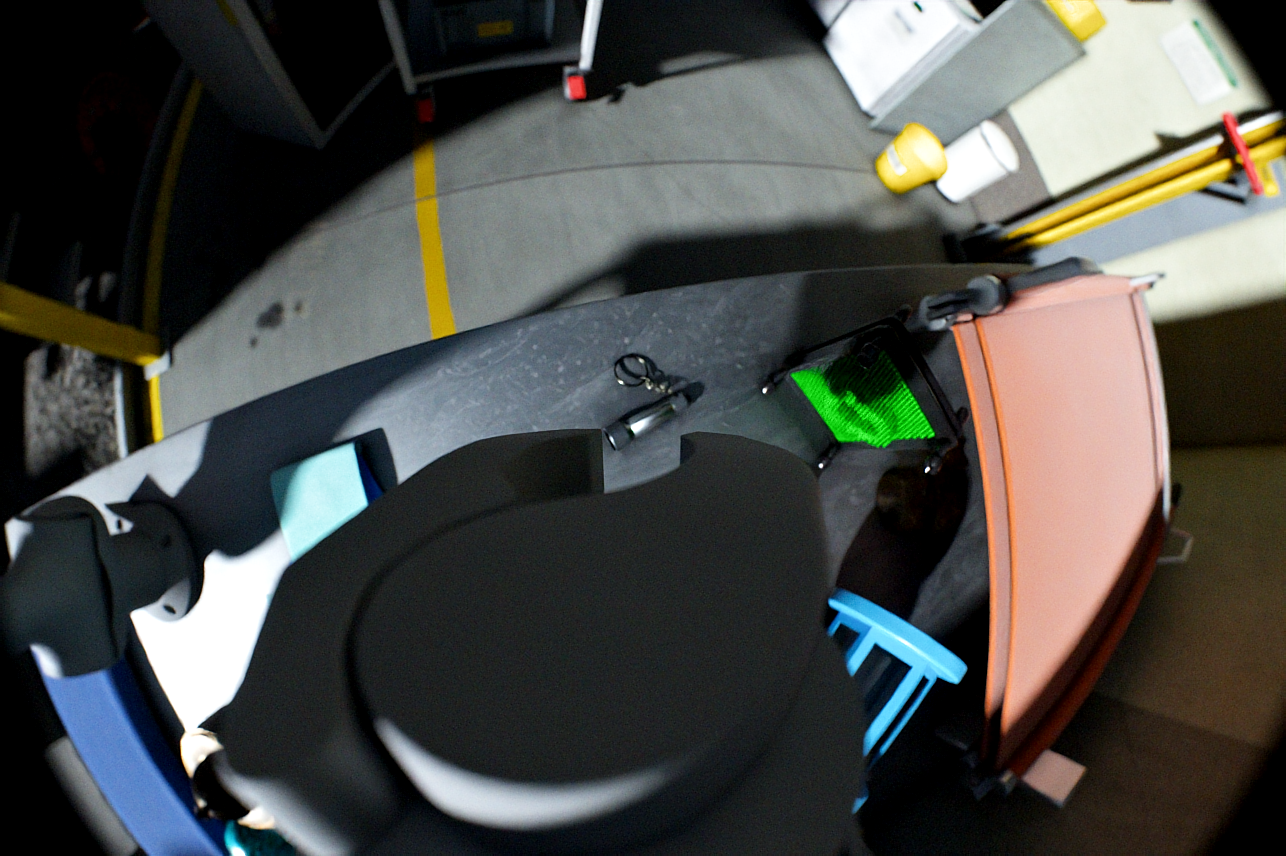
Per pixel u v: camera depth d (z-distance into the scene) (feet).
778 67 4.008
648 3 3.580
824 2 3.712
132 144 1.725
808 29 4.289
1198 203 1.652
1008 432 0.814
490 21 2.120
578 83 2.949
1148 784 0.542
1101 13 1.391
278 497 0.676
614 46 3.419
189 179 2.079
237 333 2.372
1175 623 1.109
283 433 0.723
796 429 1.064
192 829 0.388
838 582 1.083
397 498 0.178
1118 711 0.969
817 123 4.073
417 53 2.253
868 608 0.800
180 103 1.874
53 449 2.100
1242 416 1.744
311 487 0.702
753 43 3.945
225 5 0.778
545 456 0.301
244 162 2.310
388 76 2.747
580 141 3.273
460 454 0.247
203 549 0.628
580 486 0.355
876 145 4.343
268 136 2.324
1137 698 0.943
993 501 0.891
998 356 0.818
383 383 0.801
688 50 3.665
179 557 0.570
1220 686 0.578
